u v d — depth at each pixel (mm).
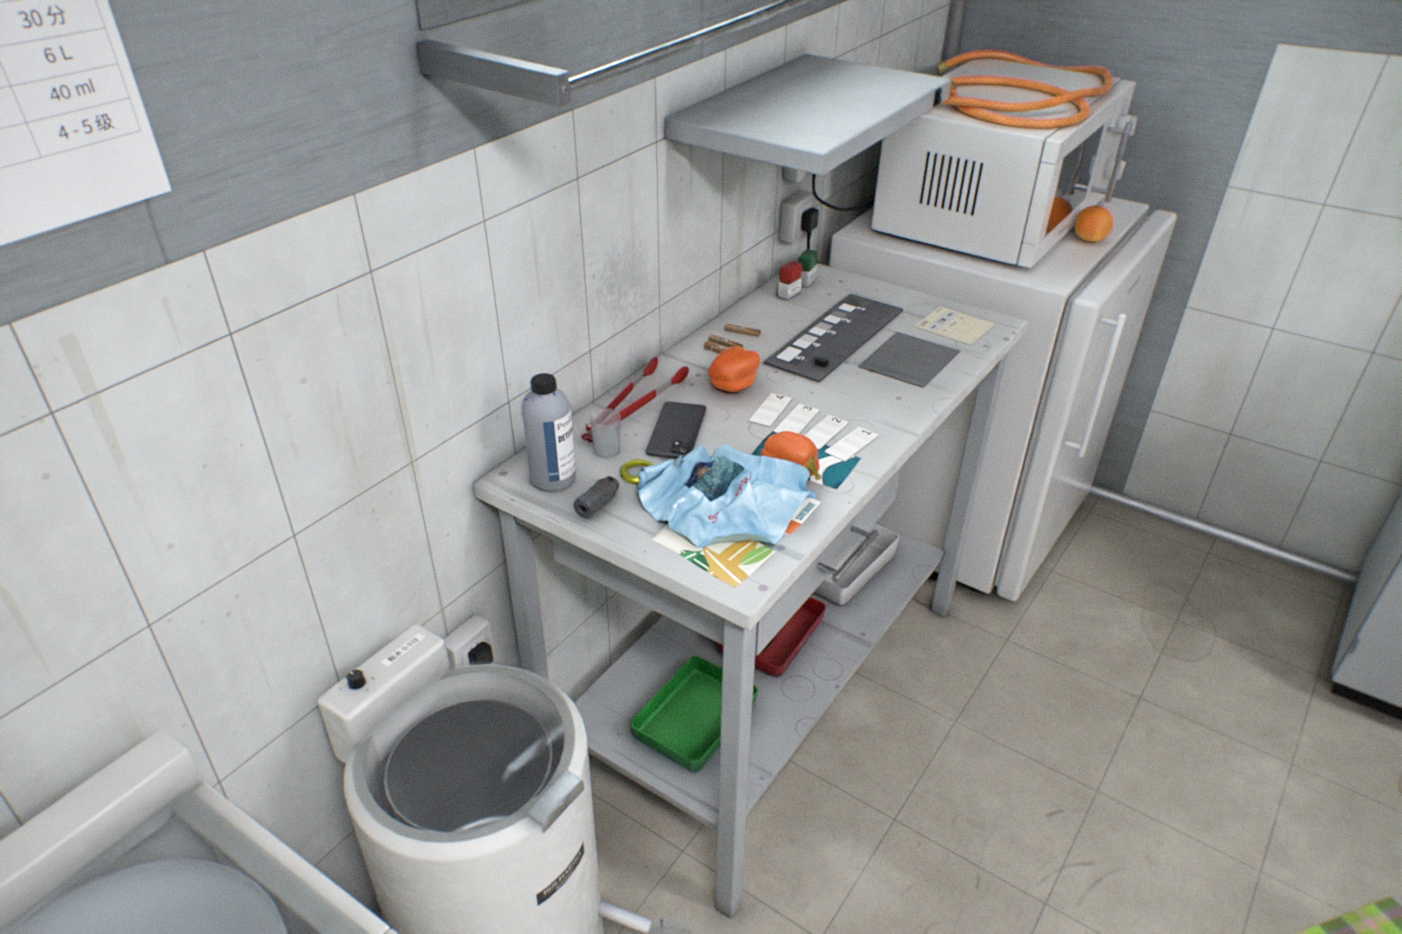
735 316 2043
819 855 1972
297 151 1148
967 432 2294
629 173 1649
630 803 2061
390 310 1336
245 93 1075
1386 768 2149
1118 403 2719
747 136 1600
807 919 1870
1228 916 1886
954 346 1945
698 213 1858
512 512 1573
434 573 1603
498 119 1377
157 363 1100
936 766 2137
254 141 1102
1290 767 2147
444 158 1324
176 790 1199
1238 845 2001
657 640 2144
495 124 1376
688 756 1905
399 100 1236
